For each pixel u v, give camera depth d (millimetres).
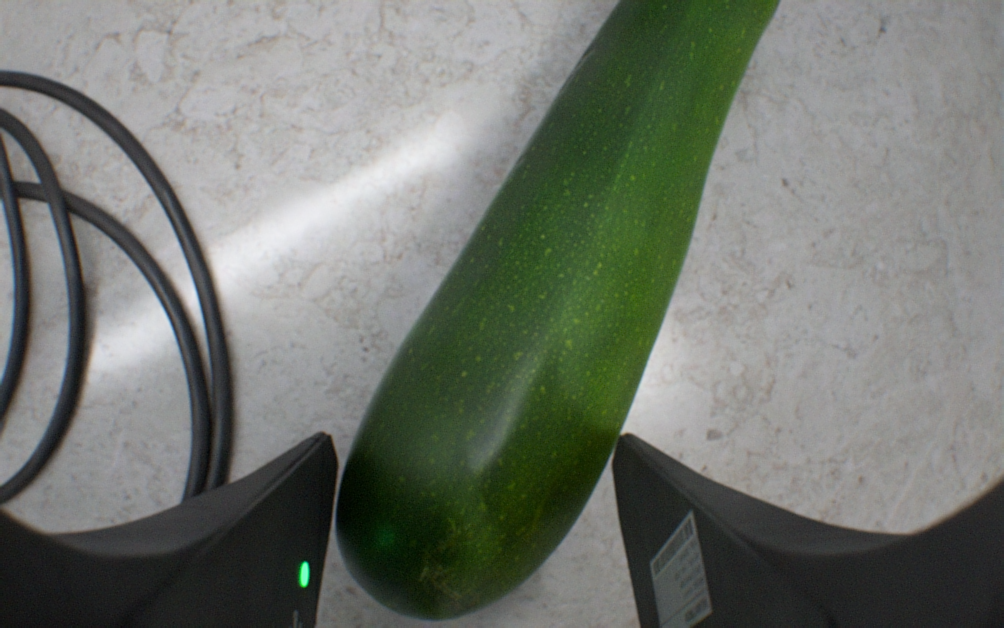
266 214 171
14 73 153
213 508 87
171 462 166
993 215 208
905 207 201
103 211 160
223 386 164
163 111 166
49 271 160
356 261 175
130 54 164
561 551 183
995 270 209
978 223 207
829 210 196
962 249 205
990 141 209
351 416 174
